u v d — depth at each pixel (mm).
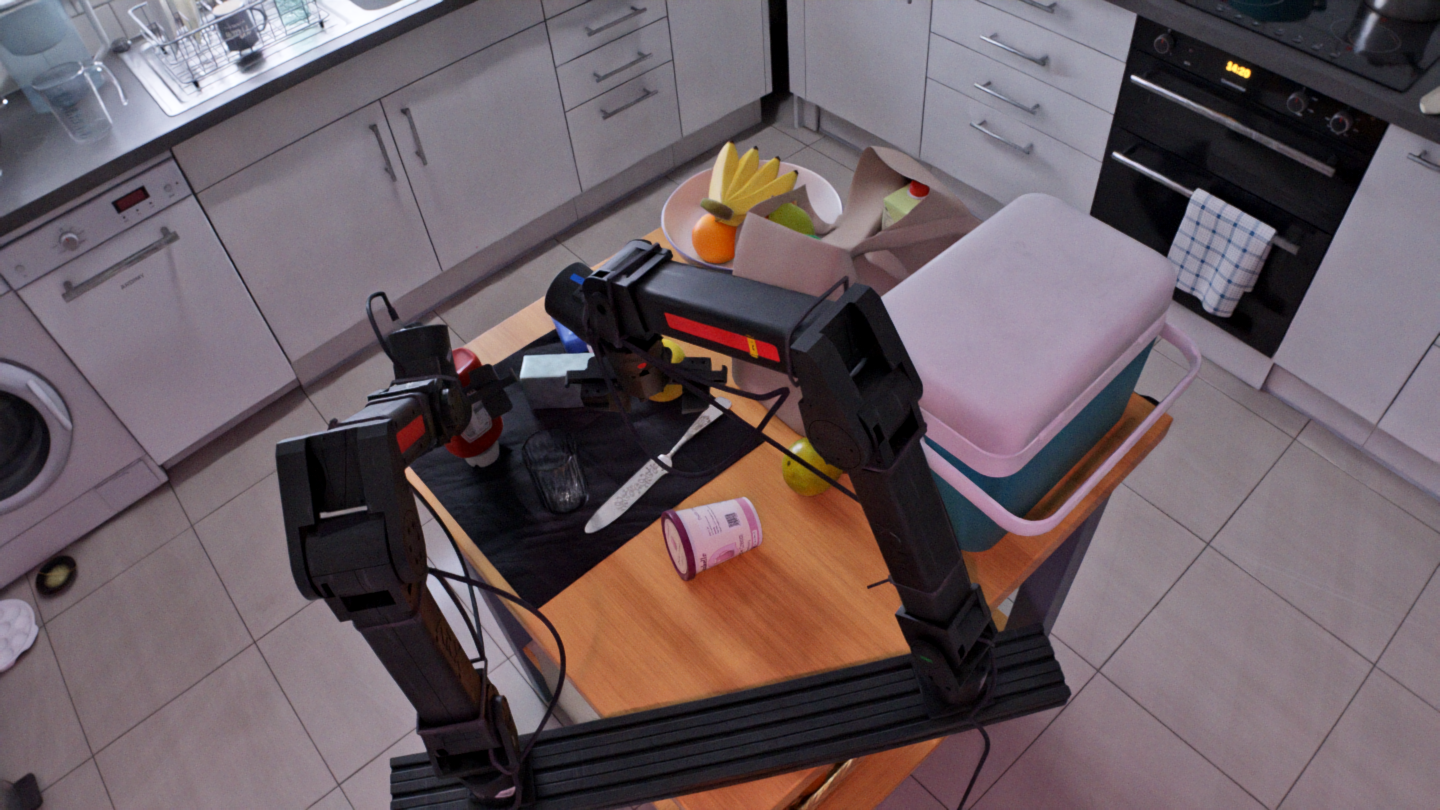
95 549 2289
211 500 2368
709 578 1093
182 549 2272
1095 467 1152
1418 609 1932
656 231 1498
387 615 676
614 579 1100
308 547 628
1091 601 2023
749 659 1025
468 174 2503
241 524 2312
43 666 2074
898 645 1022
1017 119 2440
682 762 925
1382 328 1932
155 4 1998
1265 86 1843
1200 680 1882
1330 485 2160
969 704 935
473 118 2409
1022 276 1015
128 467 2292
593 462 1209
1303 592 1986
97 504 2283
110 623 2142
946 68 2527
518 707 1960
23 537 2178
